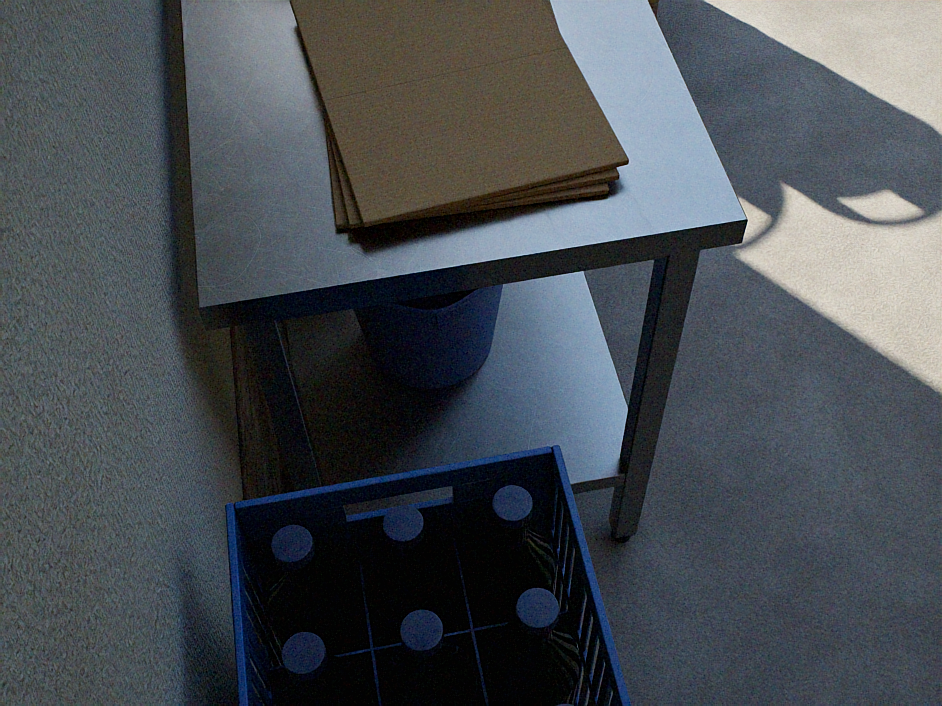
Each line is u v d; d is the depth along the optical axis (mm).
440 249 1163
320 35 1329
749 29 2662
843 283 2203
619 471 1684
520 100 1255
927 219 2296
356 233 1179
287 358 1288
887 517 1903
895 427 2007
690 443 1997
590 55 1338
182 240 1300
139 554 829
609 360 1804
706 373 2084
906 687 1732
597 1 1398
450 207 1177
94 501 729
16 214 664
